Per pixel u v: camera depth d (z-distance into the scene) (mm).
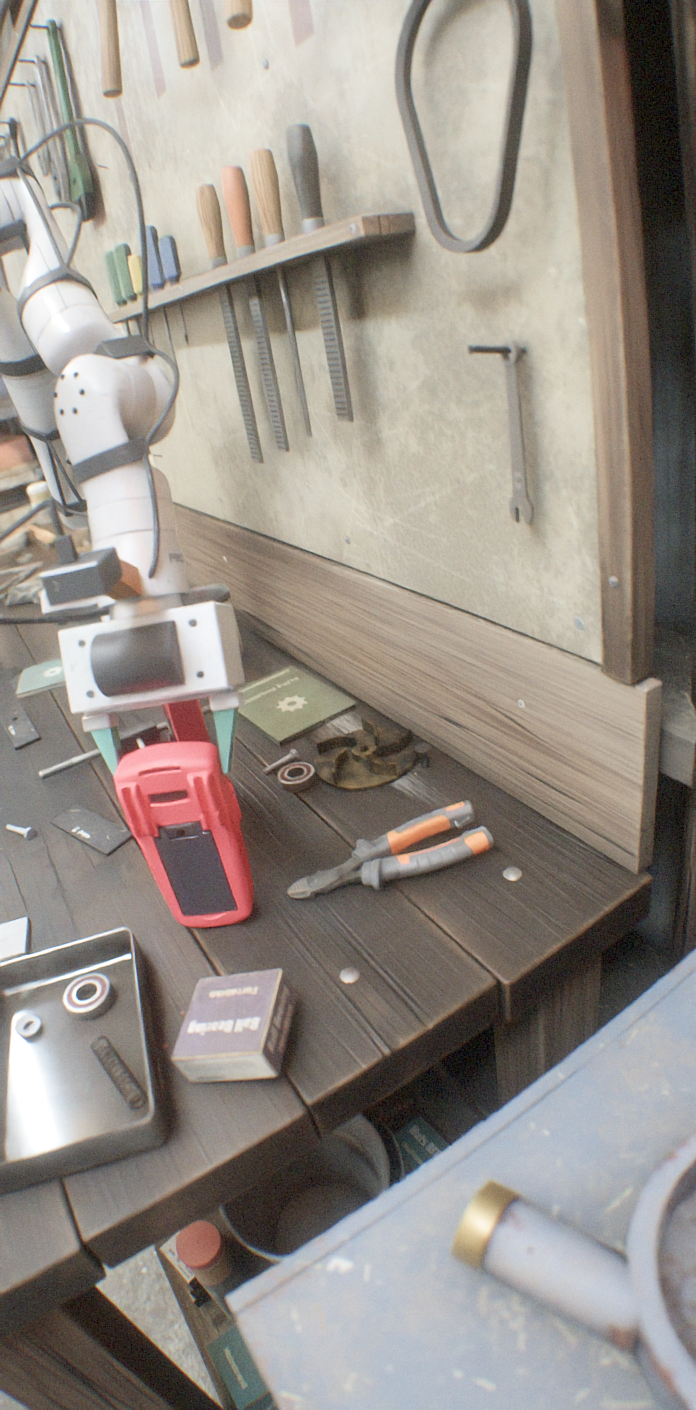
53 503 458
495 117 446
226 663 574
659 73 504
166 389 598
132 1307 1057
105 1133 445
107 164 1062
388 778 812
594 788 637
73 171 1125
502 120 443
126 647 550
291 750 877
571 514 547
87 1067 529
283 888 690
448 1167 386
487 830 672
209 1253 758
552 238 455
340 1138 968
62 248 620
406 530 747
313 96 590
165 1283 1090
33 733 1037
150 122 878
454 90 463
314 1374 298
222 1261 771
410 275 589
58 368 599
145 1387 543
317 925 641
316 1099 490
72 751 985
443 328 583
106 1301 578
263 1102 492
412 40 452
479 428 596
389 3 471
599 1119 395
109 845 780
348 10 507
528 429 549
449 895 649
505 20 402
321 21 538
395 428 695
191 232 900
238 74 669
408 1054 528
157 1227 442
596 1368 282
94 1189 443
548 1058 700
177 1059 501
